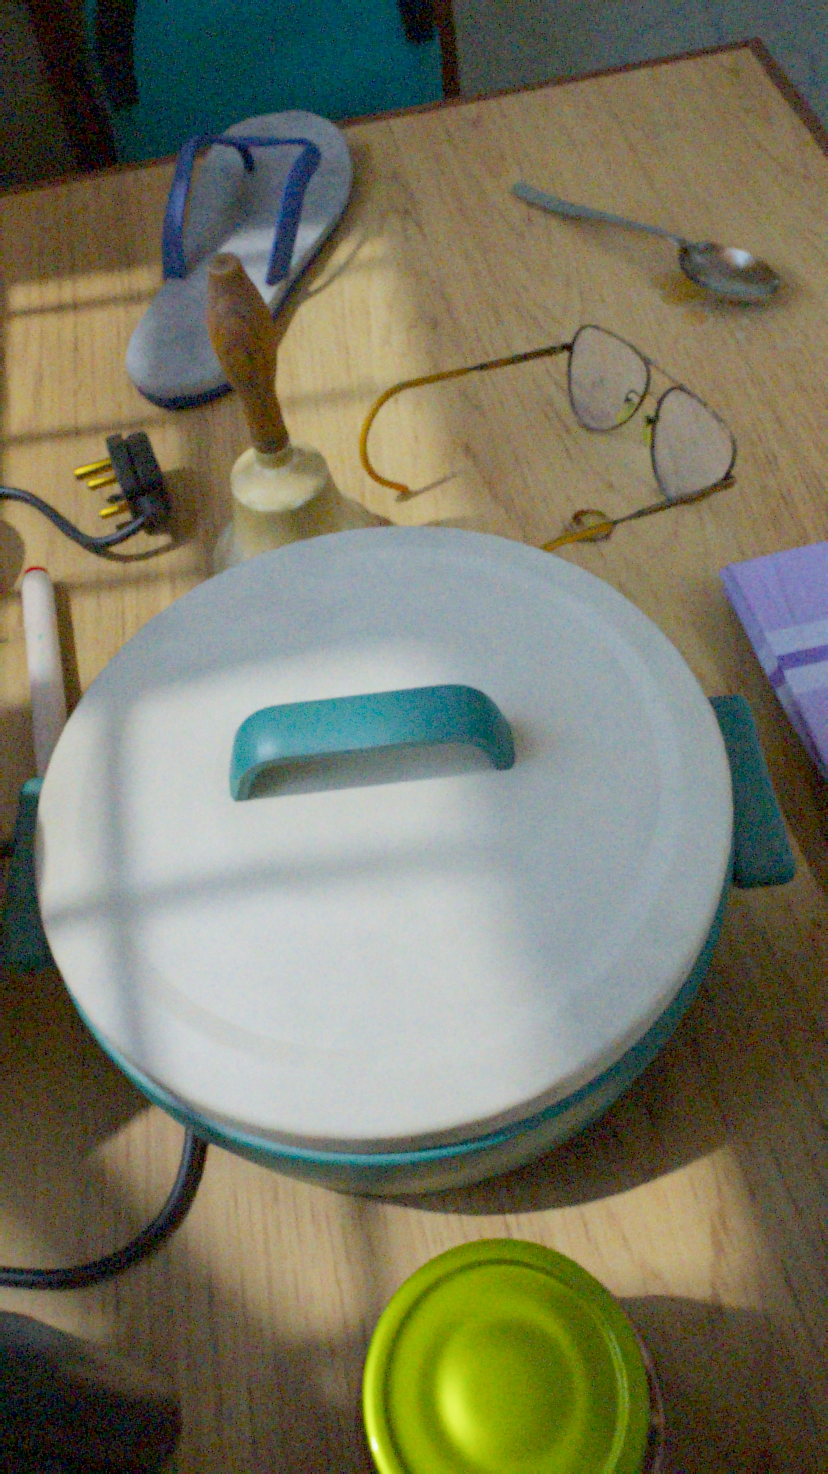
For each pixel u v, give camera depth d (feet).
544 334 2.169
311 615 1.433
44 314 2.360
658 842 1.232
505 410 2.066
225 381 2.137
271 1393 1.251
